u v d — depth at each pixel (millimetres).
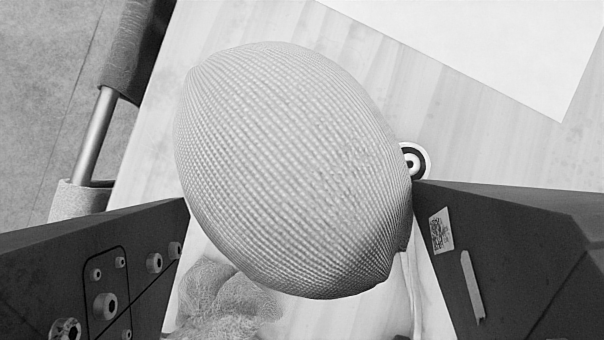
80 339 77
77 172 513
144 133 448
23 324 63
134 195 442
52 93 1353
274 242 125
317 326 429
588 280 54
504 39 454
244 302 390
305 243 124
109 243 91
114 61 516
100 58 1363
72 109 1348
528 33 455
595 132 445
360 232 126
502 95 450
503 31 455
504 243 77
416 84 451
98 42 1368
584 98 449
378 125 136
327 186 122
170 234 131
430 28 456
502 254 78
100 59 1363
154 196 442
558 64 451
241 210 126
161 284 120
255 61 134
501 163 443
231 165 126
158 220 122
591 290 53
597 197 70
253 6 460
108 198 566
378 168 130
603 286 51
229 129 127
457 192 101
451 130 446
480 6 458
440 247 117
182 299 409
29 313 64
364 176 127
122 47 518
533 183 441
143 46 554
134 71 536
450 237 108
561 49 453
